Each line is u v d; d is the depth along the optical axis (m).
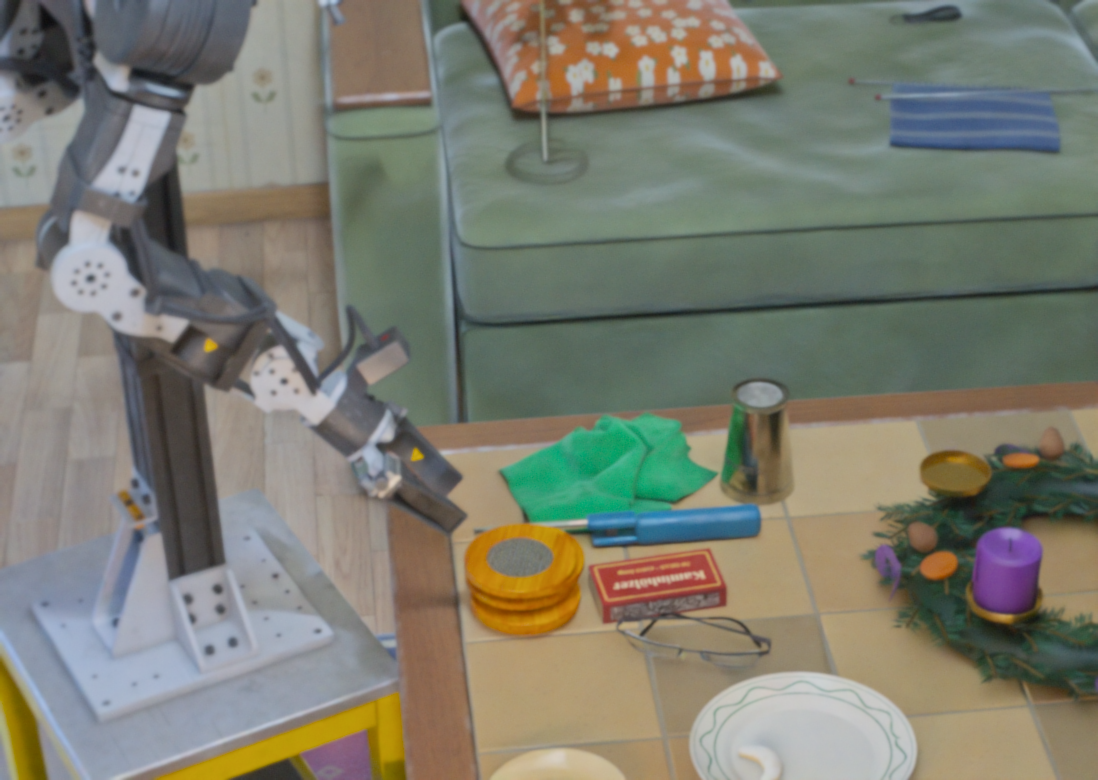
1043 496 2.334
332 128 2.994
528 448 2.432
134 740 2.234
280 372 2.046
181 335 1.990
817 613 2.234
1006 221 3.177
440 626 2.203
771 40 3.551
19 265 3.873
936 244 3.177
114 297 1.926
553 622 2.186
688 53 3.305
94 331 3.714
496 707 2.116
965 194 3.180
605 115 3.346
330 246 3.932
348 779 2.908
